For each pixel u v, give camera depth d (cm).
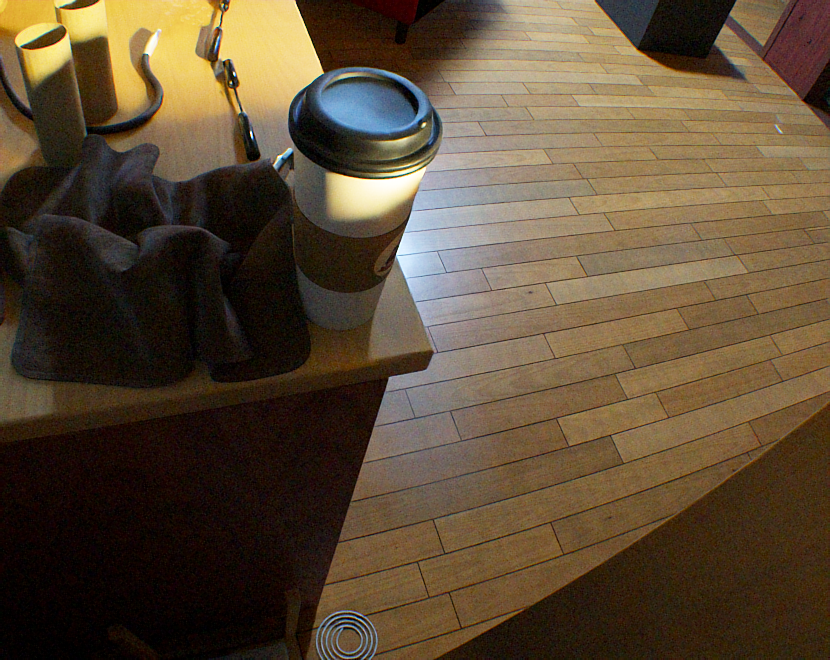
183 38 62.5
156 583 72.5
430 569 120.2
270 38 64.6
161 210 43.3
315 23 227.8
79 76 48.6
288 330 43.2
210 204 47.0
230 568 75.1
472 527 126.7
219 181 47.0
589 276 173.8
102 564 61.7
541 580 122.1
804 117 264.6
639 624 38.9
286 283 42.4
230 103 57.0
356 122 31.6
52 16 62.2
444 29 240.6
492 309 160.7
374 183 32.4
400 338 44.9
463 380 147.0
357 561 118.8
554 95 225.5
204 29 64.0
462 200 182.3
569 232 182.6
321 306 42.3
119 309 40.4
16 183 47.0
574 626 47.3
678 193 204.9
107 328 40.6
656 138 222.4
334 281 39.5
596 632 44.2
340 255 37.3
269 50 63.2
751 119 249.3
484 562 122.7
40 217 42.8
